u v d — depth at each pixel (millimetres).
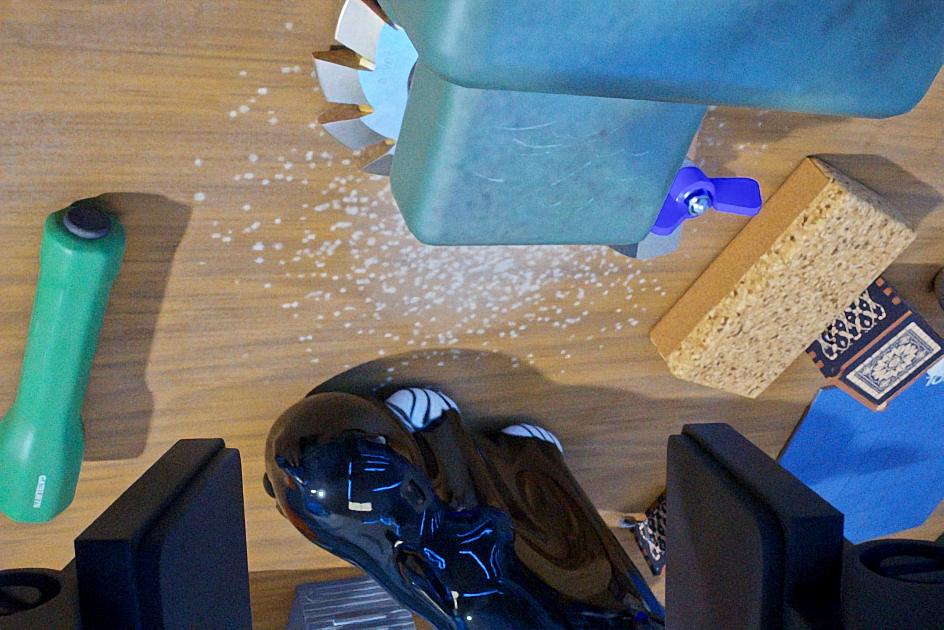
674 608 120
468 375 422
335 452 350
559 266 392
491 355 418
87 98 276
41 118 276
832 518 84
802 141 388
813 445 569
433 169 189
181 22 270
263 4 275
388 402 399
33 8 253
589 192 203
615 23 136
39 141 281
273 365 379
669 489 122
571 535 406
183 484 101
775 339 428
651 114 193
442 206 193
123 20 264
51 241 284
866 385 476
